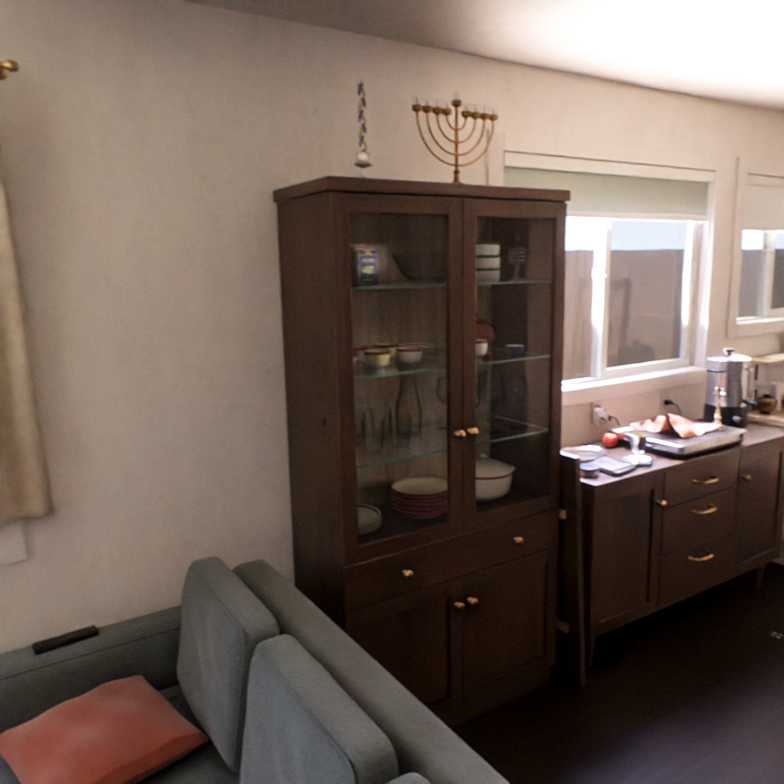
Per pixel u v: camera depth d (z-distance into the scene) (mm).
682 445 2866
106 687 1856
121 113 1966
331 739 1245
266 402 2330
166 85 2020
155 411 2135
